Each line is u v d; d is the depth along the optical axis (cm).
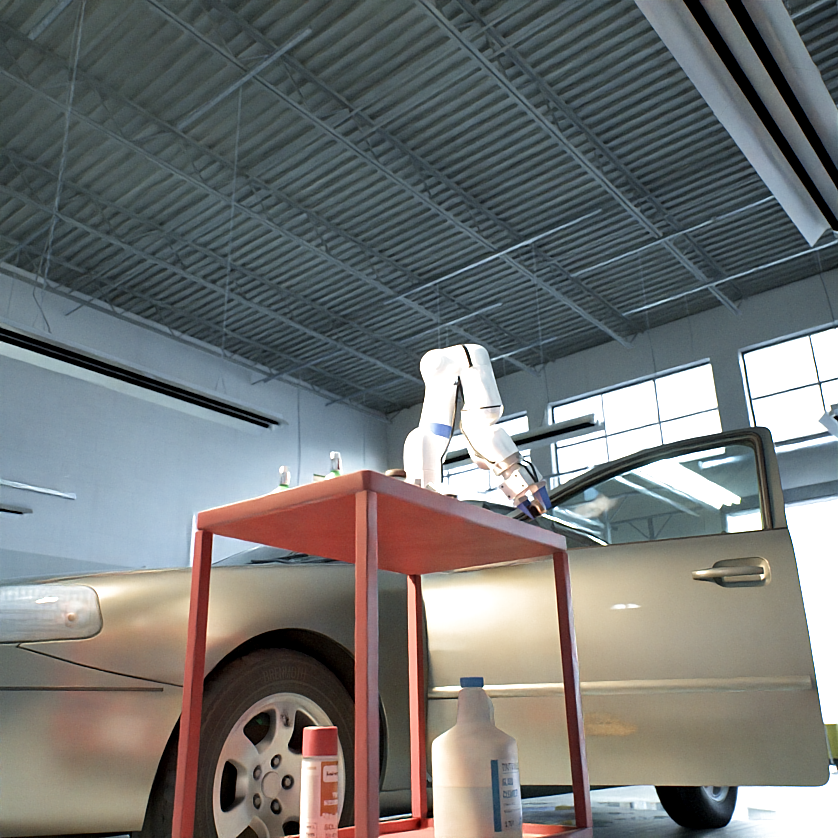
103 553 1038.6
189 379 1209.6
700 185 918.3
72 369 521.8
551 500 276.8
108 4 674.2
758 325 1131.1
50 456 1015.7
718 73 299.9
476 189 909.9
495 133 825.6
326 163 863.6
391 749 233.4
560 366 1322.9
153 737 181.1
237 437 1253.3
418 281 1085.3
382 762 234.3
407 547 169.3
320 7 684.3
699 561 241.7
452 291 1122.6
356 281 1092.2
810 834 365.9
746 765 221.4
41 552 978.3
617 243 1024.0
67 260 1034.5
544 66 744.4
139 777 178.4
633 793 602.0
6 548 948.4
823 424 725.9
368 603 122.4
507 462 185.8
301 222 968.4
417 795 181.3
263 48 723.5
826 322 1074.4
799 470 995.9
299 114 730.7
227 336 1232.9
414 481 158.9
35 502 987.3
